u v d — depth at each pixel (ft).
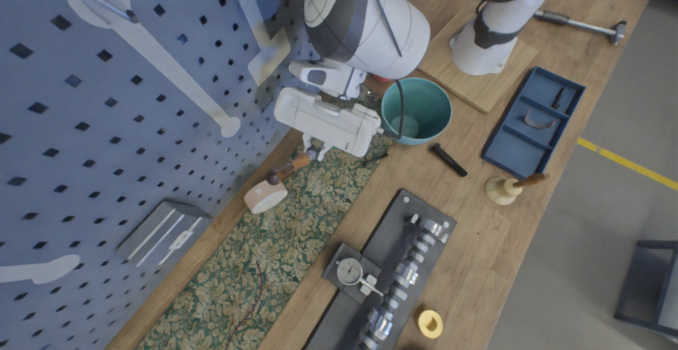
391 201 2.208
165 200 1.476
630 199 5.227
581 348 4.468
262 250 2.078
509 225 2.155
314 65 1.277
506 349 4.442
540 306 4.640
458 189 2.244
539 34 2.747
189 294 1.984
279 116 1.560
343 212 2.173
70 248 1.162
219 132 1.532
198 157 1.500
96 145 0.999
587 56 2.662
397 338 1.859
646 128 5.685
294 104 1.519
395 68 1.113
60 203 1.016
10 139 0.797
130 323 1.933
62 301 1.296
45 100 0.810
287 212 2.171
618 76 6.073
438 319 1.862
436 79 2.541
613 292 4.727
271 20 1.399
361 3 0.826
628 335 4.538
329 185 2.245
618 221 5.097
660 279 4.803
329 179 2.261
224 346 1.885
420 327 1.846
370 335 1.654
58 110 0.848
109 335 1.792
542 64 2.637
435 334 1.835
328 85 1.312
